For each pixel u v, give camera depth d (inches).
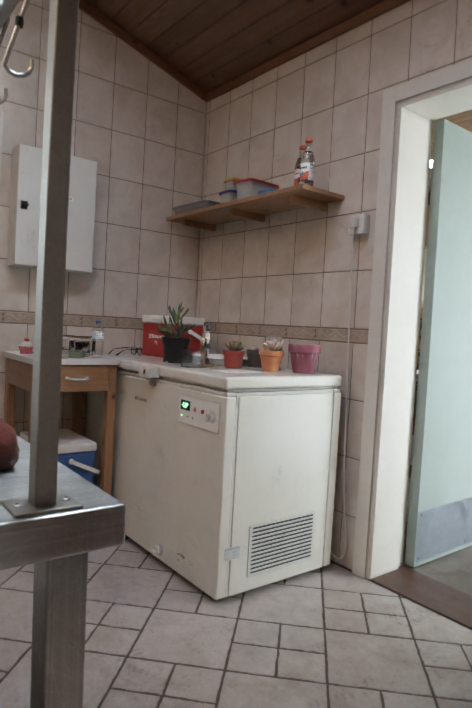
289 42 108.55
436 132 95.45
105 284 121.52
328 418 92.58
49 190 18.48
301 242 107.39
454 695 63.20
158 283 129.56
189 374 86.73
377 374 91.90
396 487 95.44
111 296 122.58
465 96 83.96
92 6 114.83
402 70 89.32
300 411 88.45
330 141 101.75
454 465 103.47
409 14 88.34
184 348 101.28
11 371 105.74
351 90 97.89
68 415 118.39
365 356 94.51
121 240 123.12
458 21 81.44
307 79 106.78
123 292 124.27
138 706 58.73
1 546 17.52
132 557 96.76
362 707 60.46
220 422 80.24
